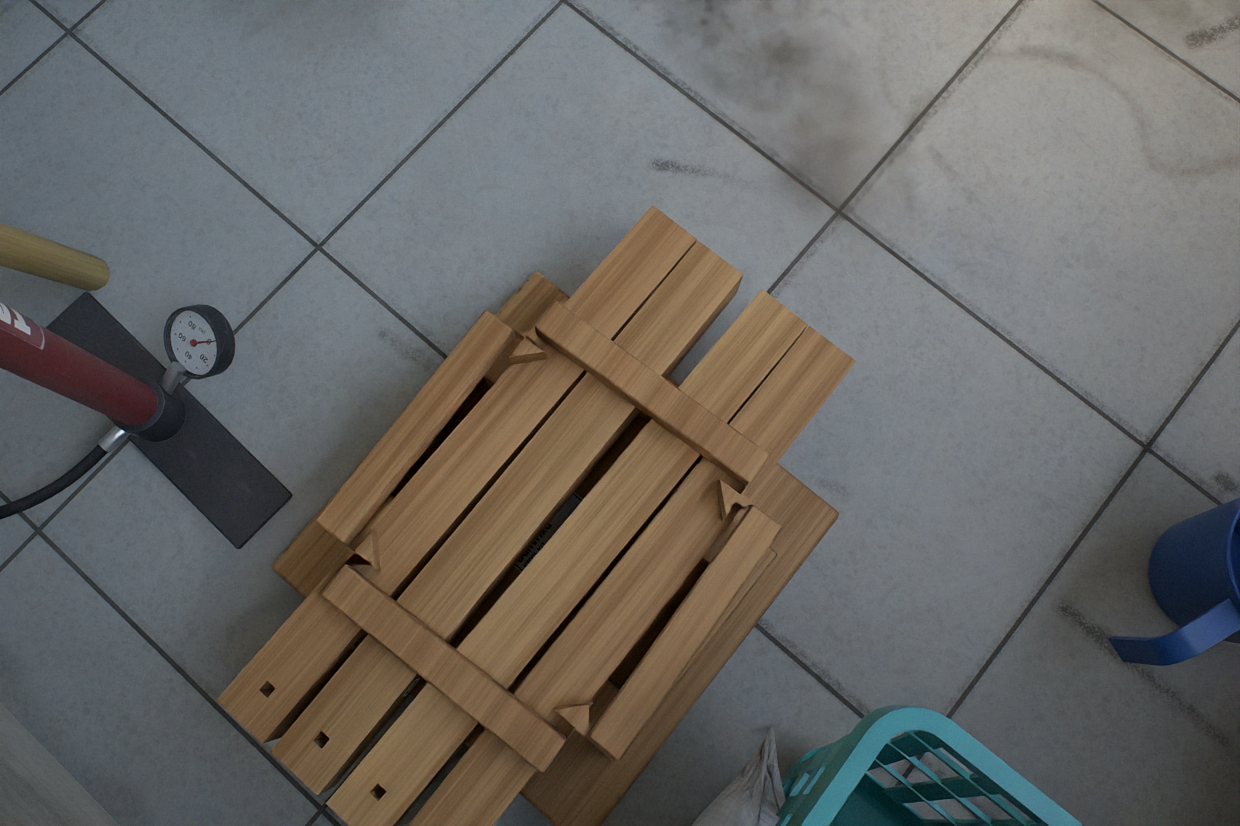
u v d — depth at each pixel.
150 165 0.836
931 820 0.654
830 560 0.759
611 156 0.838
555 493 0.662
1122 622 0.748
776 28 0.868
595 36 0.865
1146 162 0.838
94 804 0.711
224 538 0.762
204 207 0.827
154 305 0.806
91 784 0.720
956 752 0.474
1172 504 0.770
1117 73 0.858
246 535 0.757
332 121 0.846
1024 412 0.787
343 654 0.649
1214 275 0.814
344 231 0.822
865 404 0.788
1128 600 0.752
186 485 0.765
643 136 0.843
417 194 0.830
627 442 0.762
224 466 0.769
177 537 0.762
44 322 0.803
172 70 0.857
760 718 0.732
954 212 0.827
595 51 0.862
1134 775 0.723
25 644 0.743
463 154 0.839
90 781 0.720
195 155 0.838
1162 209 0.828
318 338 0.800
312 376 0.792
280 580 0.754
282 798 0.718
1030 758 0.725
